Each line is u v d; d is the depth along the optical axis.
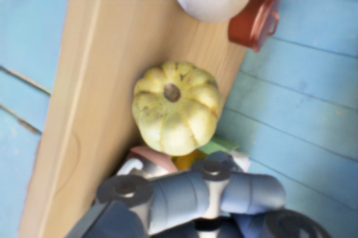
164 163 0.252
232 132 0.589
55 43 0.218
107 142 0.243
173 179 0.080
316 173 0.514
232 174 0.088
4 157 0.271
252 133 0.567
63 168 0.206
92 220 0.059
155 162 0.248
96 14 0.169
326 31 0.486
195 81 0.211
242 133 0.578
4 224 0.281
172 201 0.074
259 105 0.555
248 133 0.572
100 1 0.167
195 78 0.212
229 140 0.586
